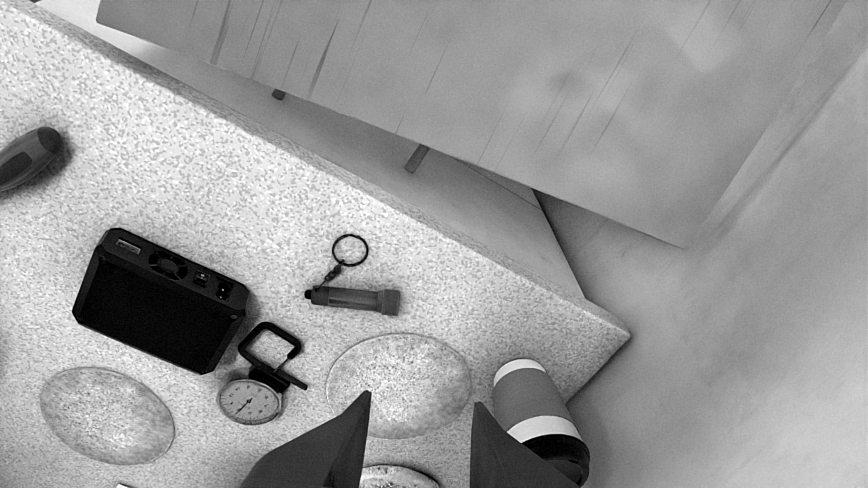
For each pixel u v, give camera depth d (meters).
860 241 0.367
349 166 0.479
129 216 0.409
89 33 0.364
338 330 0.474
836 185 0.402
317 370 0.493
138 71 0.365
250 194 0.410
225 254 0.431
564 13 0.355
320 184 0.411
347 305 0.445
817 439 0.336
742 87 0.388
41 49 0.346
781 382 0.376
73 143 0.378
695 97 0.389
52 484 0.544
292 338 0.463
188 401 0.500
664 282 0.516
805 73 0.470
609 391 0.514
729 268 0.459
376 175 0.497
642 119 0.394
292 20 0.343
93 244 0.417
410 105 0.375
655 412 0.459
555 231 0.706
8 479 0.537
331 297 0.442
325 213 0.422
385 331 0.479
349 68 0.360
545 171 0.407
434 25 0.352
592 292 0.597
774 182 0.454
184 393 0.495
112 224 0.411
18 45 0.342
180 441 0.523
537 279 0.481
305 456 0.161
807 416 0.349
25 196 0.393
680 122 0.397
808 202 0.418
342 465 0.168
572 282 0.570
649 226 0.436
